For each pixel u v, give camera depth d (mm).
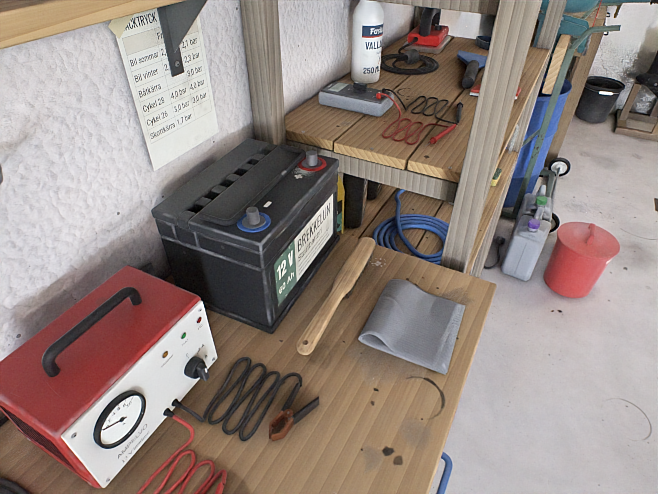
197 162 723
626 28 3054
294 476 488
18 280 510
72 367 443
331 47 1009
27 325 536
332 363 604
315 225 687
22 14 277
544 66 1312
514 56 551
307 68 942
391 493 475
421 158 768
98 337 473
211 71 688
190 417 541
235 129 786
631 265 2024
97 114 536
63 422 398
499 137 619
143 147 615
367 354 616
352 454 508
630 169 2716
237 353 615
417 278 736
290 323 658
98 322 489
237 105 770
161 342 475
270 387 569
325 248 762
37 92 465
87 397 418
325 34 969
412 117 902
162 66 593
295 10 837
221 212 585
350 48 1096
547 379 1552
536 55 1245
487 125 617
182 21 563
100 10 322
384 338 613
